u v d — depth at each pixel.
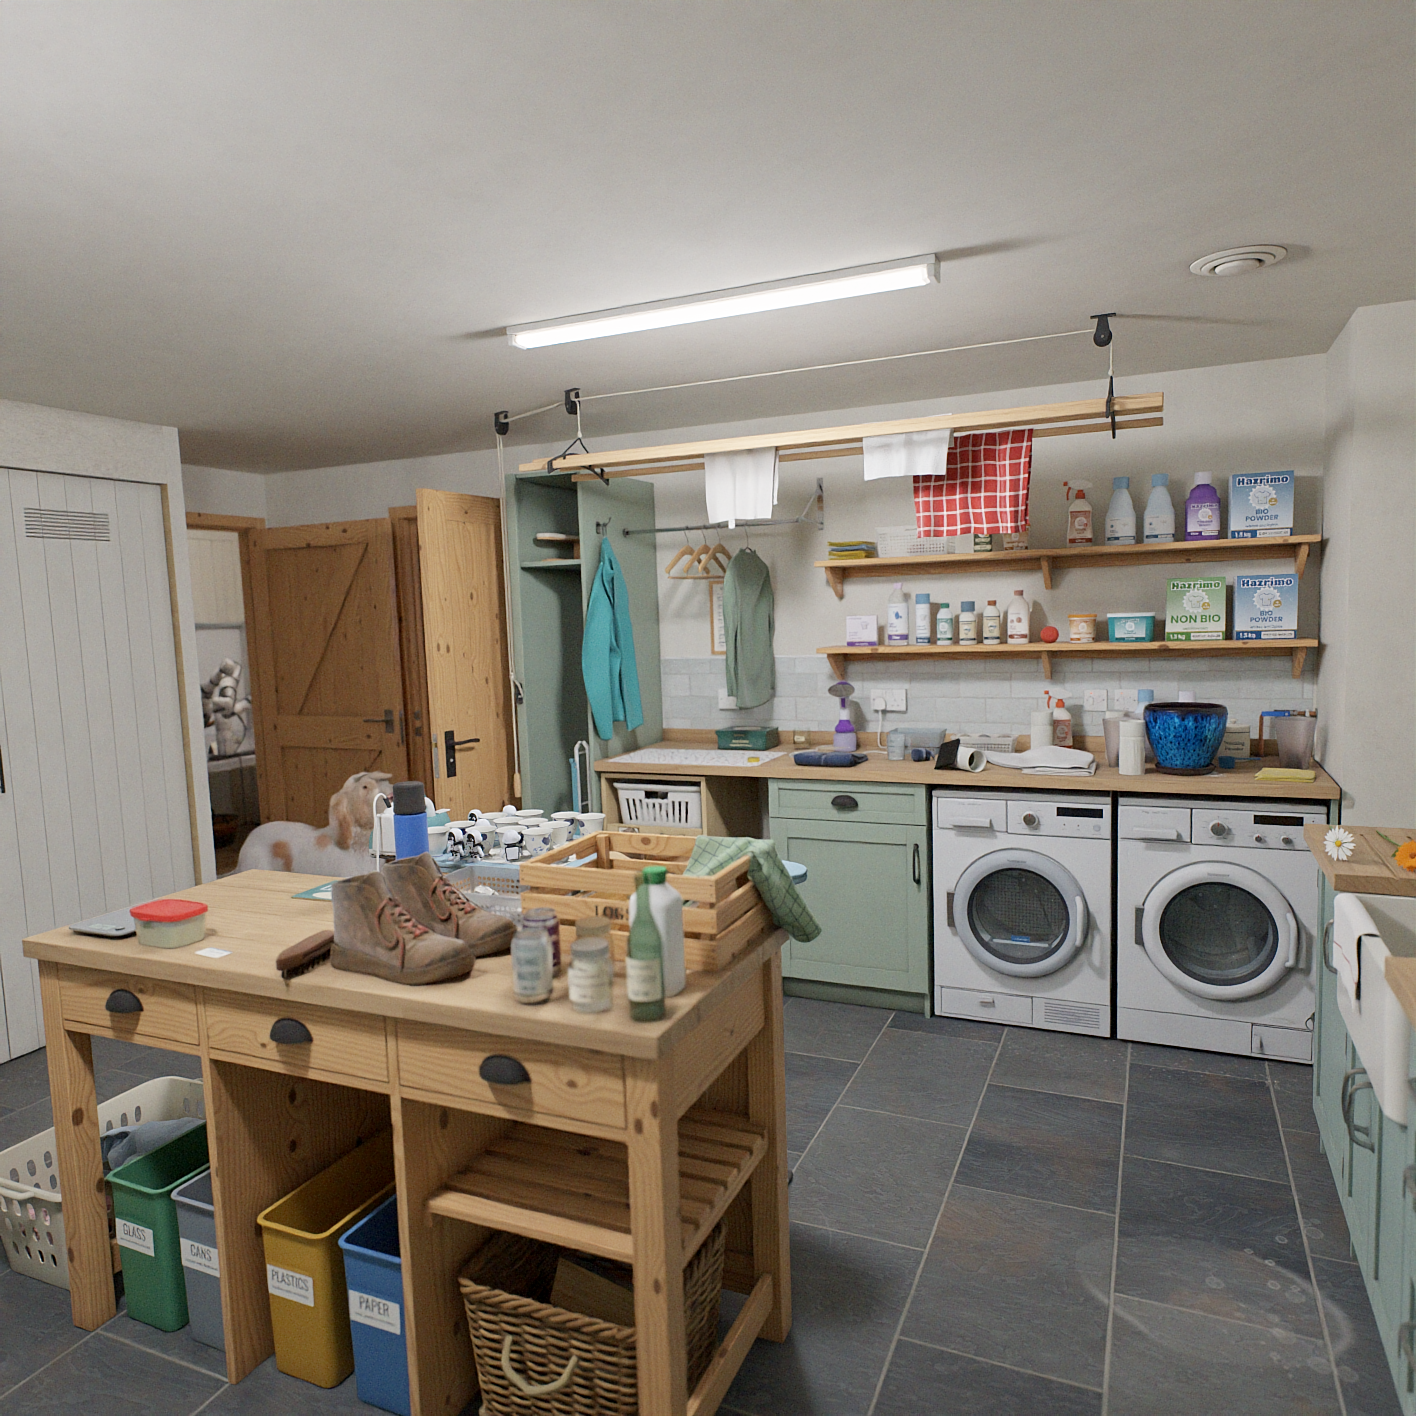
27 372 3.207
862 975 3.805
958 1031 3.623
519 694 4.228
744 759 4.061
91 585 3.888
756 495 3.513
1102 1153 2.804
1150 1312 2.180
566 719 4.583
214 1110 2.006
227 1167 2.036
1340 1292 2.226
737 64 1.527
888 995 3.835
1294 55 1.562
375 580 5.113
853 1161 2.803
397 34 1.421
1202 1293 2.236
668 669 4.696
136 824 4.068
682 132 1.737
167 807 4.194
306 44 1.438
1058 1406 1.937
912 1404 1.952
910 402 4.126
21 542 3.651
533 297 2.608
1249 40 1.514
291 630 5.432
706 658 4.610
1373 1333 2.102
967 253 2.390
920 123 1.734
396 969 1.811
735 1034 1.914
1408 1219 1.715
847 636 4.190
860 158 1.862
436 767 4.075
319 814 5.463
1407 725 3.038
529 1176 1.924
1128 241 2.350
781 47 1.485
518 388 3.646
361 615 5.206
